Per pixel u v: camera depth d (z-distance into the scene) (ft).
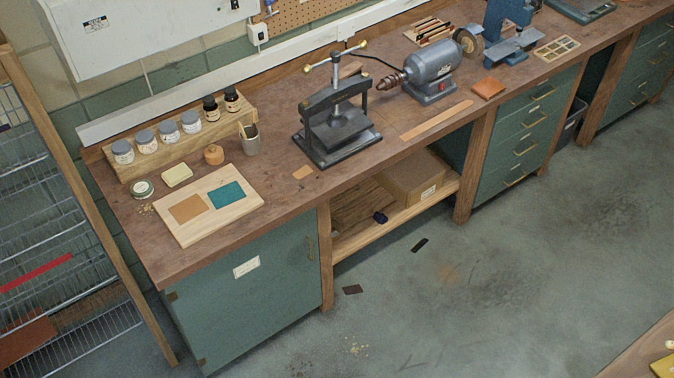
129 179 6.489
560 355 8.133
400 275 9.024
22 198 6.540
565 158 10.624
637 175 10.332
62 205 6.928
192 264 5.779
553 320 8.489
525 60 7.872
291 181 6.480
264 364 8.097
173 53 6.519
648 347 5.557
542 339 8.295
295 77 7.686
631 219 9.688
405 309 8.635
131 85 6.457
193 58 6.722
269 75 7.491
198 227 6.007
